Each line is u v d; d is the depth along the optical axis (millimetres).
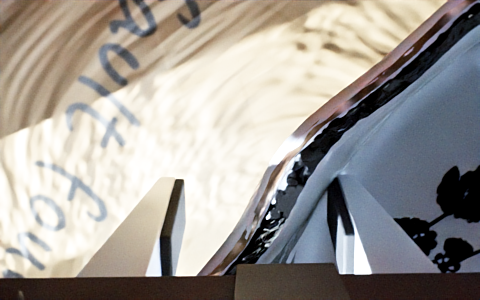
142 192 194
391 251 133
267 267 88
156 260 139
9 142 181
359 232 141
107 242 138
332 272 85
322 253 200
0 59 173
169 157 191
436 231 207
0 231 190
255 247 148
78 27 174
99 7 173
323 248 200
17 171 184
